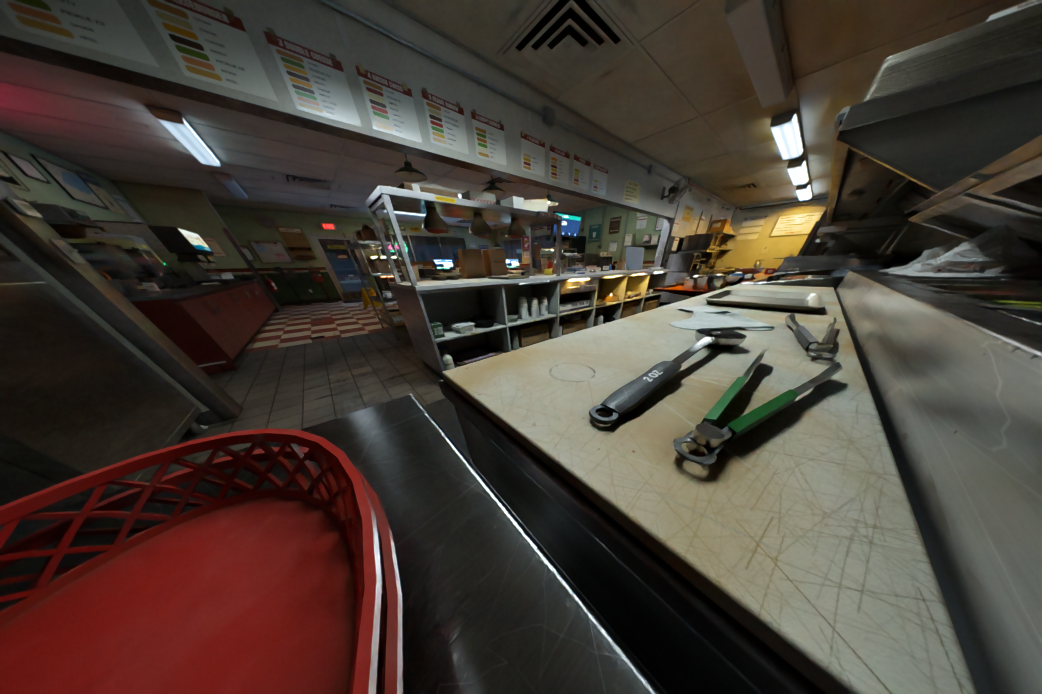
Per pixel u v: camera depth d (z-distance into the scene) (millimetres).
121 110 1911
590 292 2578
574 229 2392
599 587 170
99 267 1825
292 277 5784
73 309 937
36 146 2418
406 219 6509
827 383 237
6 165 1998
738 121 2228
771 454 152
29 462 647
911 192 2110
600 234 5768
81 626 84
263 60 1023
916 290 325
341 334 3186
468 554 119
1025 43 609
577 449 159
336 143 2481
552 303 2240
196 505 128
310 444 126
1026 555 78
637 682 82
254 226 5100
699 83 1743
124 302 1081
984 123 650
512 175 1944
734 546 103
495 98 1634
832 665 73
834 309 582
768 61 1465
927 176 734
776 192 4601
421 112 1417
